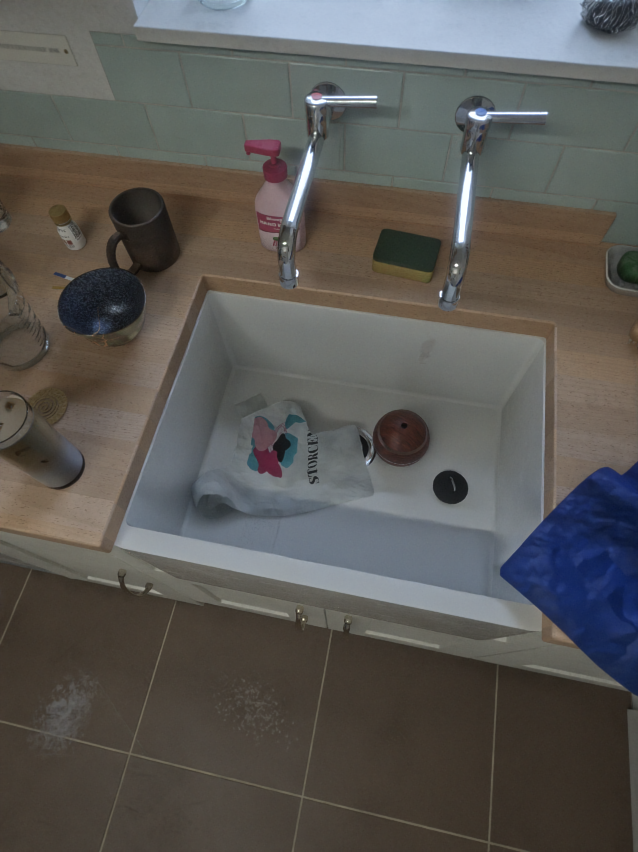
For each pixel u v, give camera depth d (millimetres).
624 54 606
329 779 1284
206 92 738
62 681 1398
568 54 609
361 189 824
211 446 979
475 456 954
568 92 645
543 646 802
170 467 819
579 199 773
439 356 893
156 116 788
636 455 674
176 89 743
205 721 1347
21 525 657
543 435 731
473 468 944
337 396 1017
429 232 853
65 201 910
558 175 745
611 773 1272
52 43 719
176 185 890
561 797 1254
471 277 810
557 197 777
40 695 1384
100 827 1255
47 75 767
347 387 1025
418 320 824
